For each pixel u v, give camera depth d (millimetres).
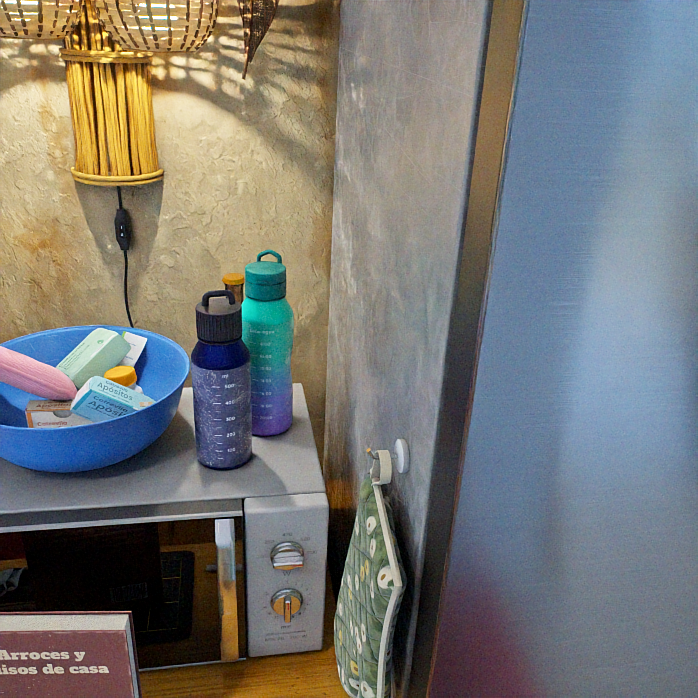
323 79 1002
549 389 477
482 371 461
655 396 495
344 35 896
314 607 906
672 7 377
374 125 736
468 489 504
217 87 982
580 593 574
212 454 872
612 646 612
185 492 843
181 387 881
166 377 983
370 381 801
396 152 647
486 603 560
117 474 869
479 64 437
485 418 478
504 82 397
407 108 604
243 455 888
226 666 930
